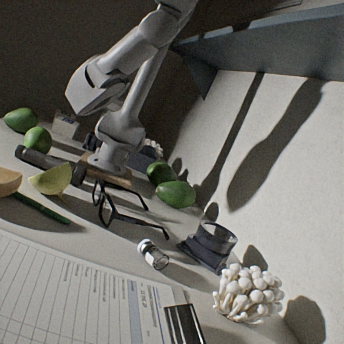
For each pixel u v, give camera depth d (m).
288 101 0.676
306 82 0.632
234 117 0.895
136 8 1.499
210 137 1.000
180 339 0.322
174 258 0.532
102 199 0.561
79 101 0.608
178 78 1.604
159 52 0.731
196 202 0.929
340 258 0.418
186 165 1.103
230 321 0.412
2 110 1.506
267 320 0.449
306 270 0.472
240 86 0.923
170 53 1.621
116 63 0.563
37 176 0.501
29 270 0.329
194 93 1.289
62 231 0.453
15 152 0.622
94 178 0.738
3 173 0.453
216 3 1.467
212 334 0.368
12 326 0.242
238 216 0.712
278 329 0.433
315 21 0.347
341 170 0.475
